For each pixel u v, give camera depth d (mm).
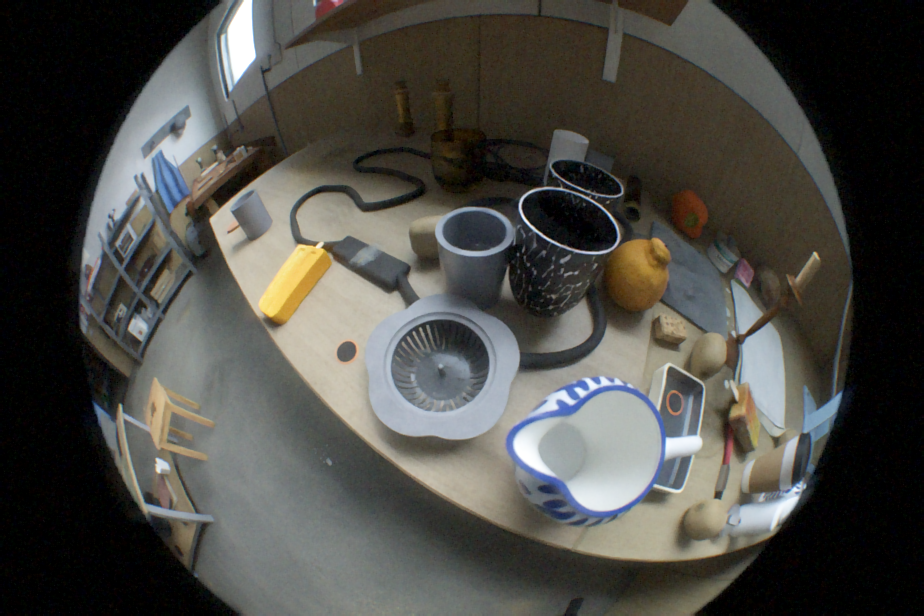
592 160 337
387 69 440
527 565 556
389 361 165
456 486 138
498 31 270
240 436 797
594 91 296
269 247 286
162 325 1143
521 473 88
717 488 89
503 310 221
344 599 353
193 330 1153
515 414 169
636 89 242
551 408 96
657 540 83
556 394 104
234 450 737
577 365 189
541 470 69
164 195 906
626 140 337
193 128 862
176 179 989
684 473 106
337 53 415
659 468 67
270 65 434
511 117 437
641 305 188
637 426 106
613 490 93
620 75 238
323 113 670
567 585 447
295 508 644
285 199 370
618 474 102
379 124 621
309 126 767
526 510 125
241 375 1009
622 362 188
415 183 347
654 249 166
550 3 169
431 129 544
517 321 215
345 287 238
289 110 725
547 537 110
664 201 372
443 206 315
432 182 357
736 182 215
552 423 82
